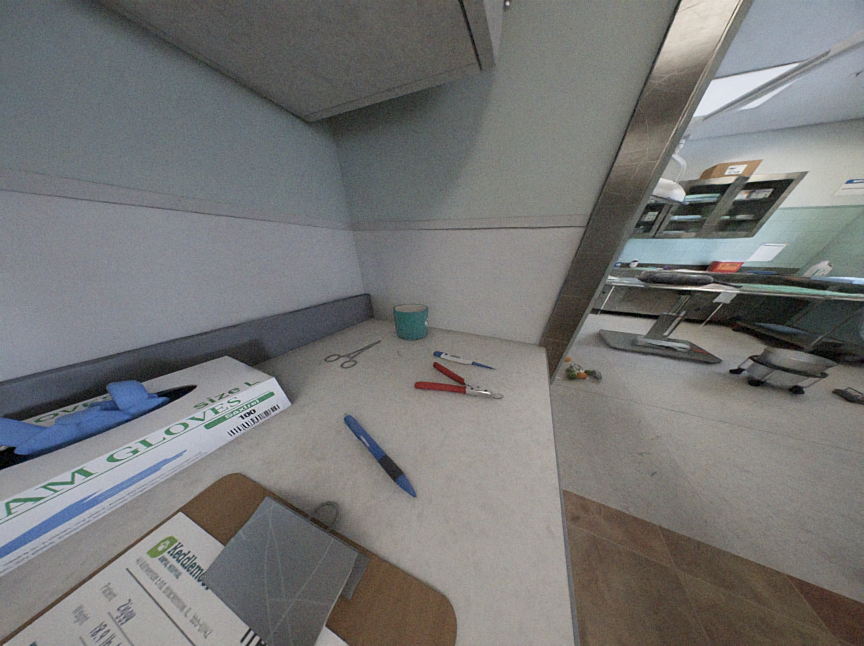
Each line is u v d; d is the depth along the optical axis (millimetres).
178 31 208
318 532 137
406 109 336
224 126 271
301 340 431
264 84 274
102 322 229
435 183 376
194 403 201
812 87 1570
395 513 164
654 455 969
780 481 868
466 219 385
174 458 185
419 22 195
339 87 276
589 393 1388
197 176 262
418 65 241
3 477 134
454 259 438
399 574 131
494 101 293
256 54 231
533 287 407
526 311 438
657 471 898
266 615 113
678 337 2362
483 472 195
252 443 219
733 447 1018
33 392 195
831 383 1554
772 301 2427
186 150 249
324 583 121
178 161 246
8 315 185
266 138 312
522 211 348
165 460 180
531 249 373
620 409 1251
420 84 268
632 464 926
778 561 640
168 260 259
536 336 459
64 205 194
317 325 456
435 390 308
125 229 226
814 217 2277
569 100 267
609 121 264
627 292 2923
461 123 319
